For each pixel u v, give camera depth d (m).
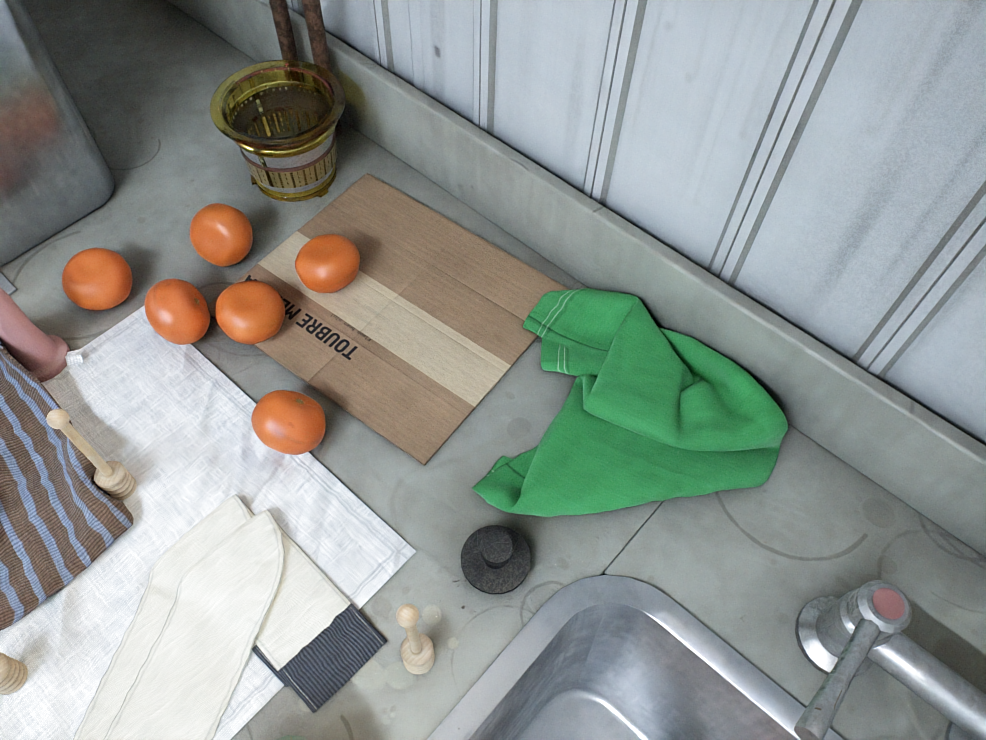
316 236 0.693
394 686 0.495
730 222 0.539
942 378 0.505
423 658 0.480
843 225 0.482
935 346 0.493
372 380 0.613
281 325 0.624
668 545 0.550
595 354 0.621
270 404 0.548
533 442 0.592
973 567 0.547
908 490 0.559
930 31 0.379
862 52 0.407
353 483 0.570
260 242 0.693
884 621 0.447
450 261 0.681
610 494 0.550
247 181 0.734
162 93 0.799
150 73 0.815
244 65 0.826
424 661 0.479
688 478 0.558
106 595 0.520
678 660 0.533
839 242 0.492
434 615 0.520
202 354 0.628
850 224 0.478
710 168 0.526
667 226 0.590
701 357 0.604
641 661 0.579
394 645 0.509
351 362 0.622
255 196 0.724
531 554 0.544
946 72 0.386
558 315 0.646
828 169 0.465
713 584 0.536
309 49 0.738
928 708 0.496
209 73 0.818
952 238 0.434
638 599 0.526
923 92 0.399
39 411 0.582
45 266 0.673
